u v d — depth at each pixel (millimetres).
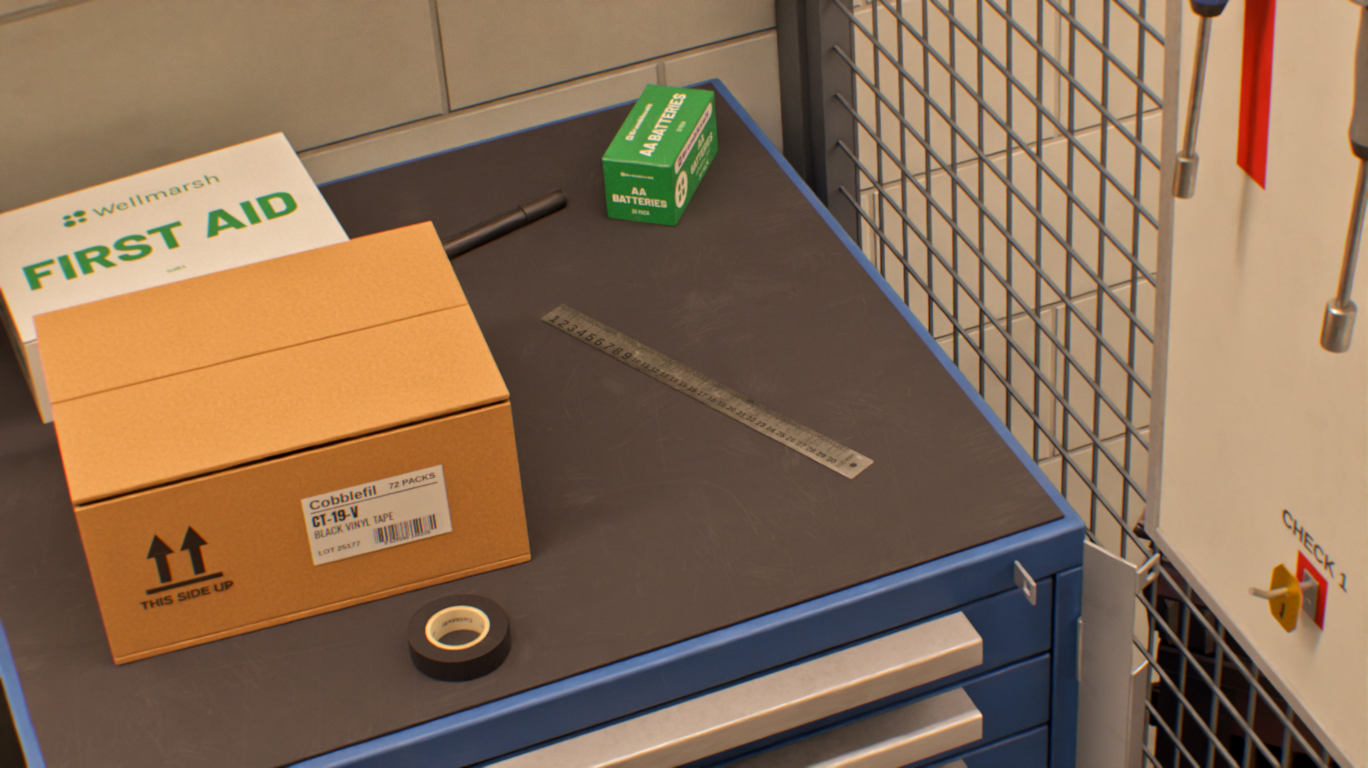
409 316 1978
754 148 2408
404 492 1918
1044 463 2984
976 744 2081
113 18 2273
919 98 2645
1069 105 2036
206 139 2371
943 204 2729
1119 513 3074
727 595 1948
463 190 2383
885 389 2125
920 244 2746
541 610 1947
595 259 2288
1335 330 1462
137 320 1995
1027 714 2085
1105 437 2998
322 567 1933
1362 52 1366
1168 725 2406
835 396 2122
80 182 2346
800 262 2266
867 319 2198
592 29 2461
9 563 2021
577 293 2251
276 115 2385
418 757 1866
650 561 1982
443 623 1927
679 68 2520
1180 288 1747
